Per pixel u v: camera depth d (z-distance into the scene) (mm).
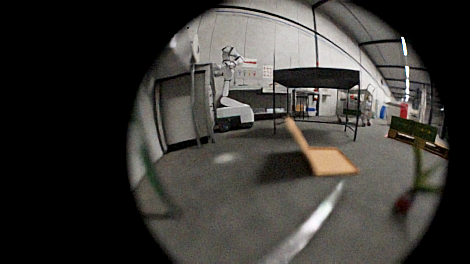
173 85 636
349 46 4401
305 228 246
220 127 1509
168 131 749
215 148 890
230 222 276
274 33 2400
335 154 758
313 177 515
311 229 245
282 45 2719
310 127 1767
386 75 8771
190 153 778
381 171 516
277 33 2443
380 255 142
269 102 3246
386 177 457
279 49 2735
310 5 2289
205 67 740
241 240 226
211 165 605
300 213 326
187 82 721
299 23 2530
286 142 1022
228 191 410
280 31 2451
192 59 556
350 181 466
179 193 341
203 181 451
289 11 2155
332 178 500
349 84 1061
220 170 558
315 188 441
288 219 305
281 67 3024
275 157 725
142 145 134
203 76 799
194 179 455
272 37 2439
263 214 320
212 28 1429
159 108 589
